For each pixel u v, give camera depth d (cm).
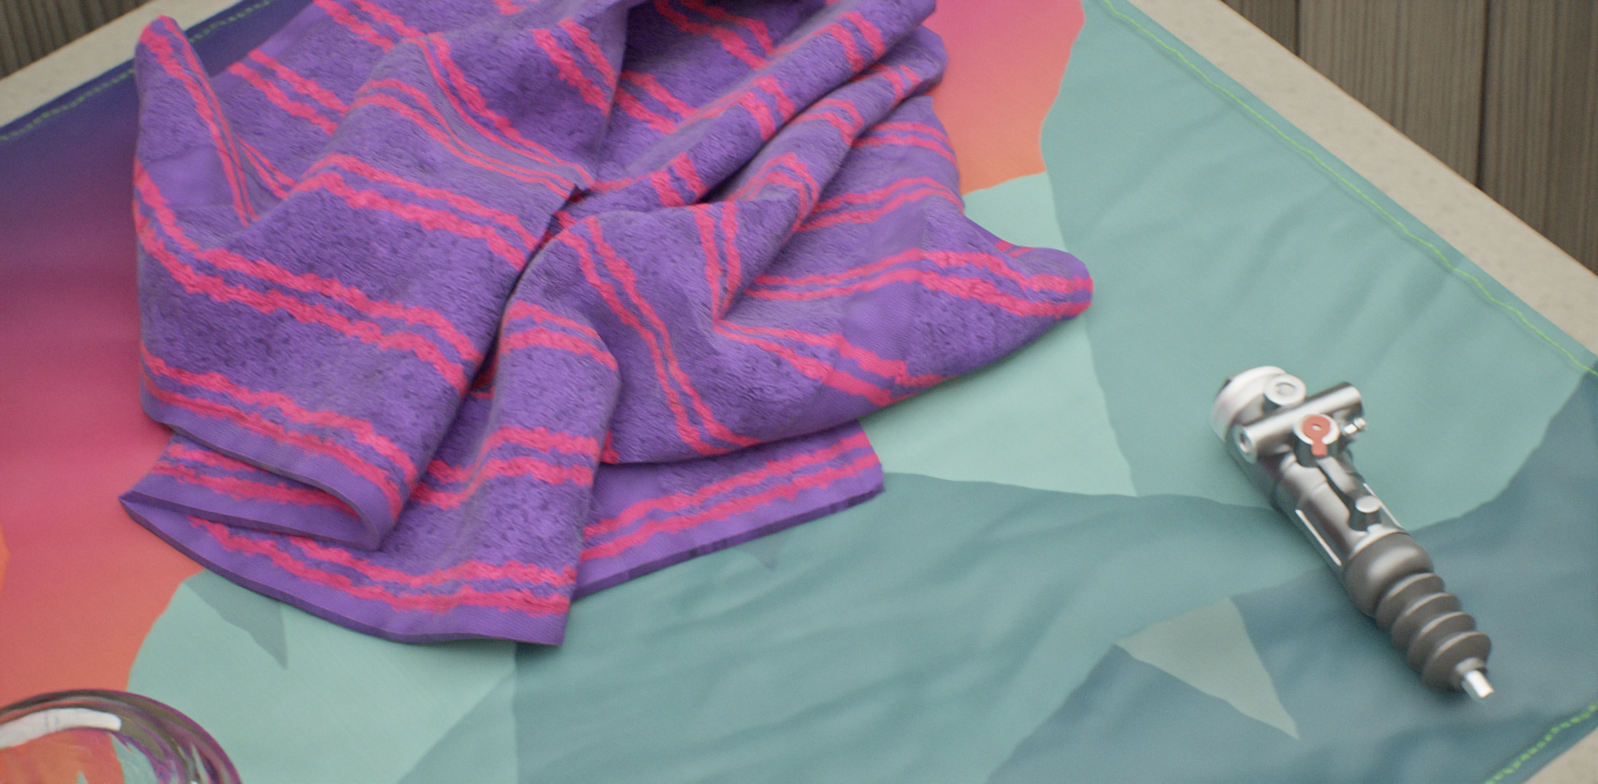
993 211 111.0
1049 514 103.2
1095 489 103.6
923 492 104.0
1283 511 102.0
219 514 104.3
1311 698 98.4
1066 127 113.0
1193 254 109.2
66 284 111.9
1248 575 101.3
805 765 98.3
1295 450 100.6
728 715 99.5
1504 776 96.5
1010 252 109.0
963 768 97.8
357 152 105.9
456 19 117.6
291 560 103.4
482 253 104.1
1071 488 103.7
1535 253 108.3
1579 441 103.5
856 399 103.9
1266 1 160.2
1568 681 98.3
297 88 116.0
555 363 102.4
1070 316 107.0
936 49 114.0
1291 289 108.0
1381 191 110.3
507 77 109.9
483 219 104.7
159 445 107.4
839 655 100.5
